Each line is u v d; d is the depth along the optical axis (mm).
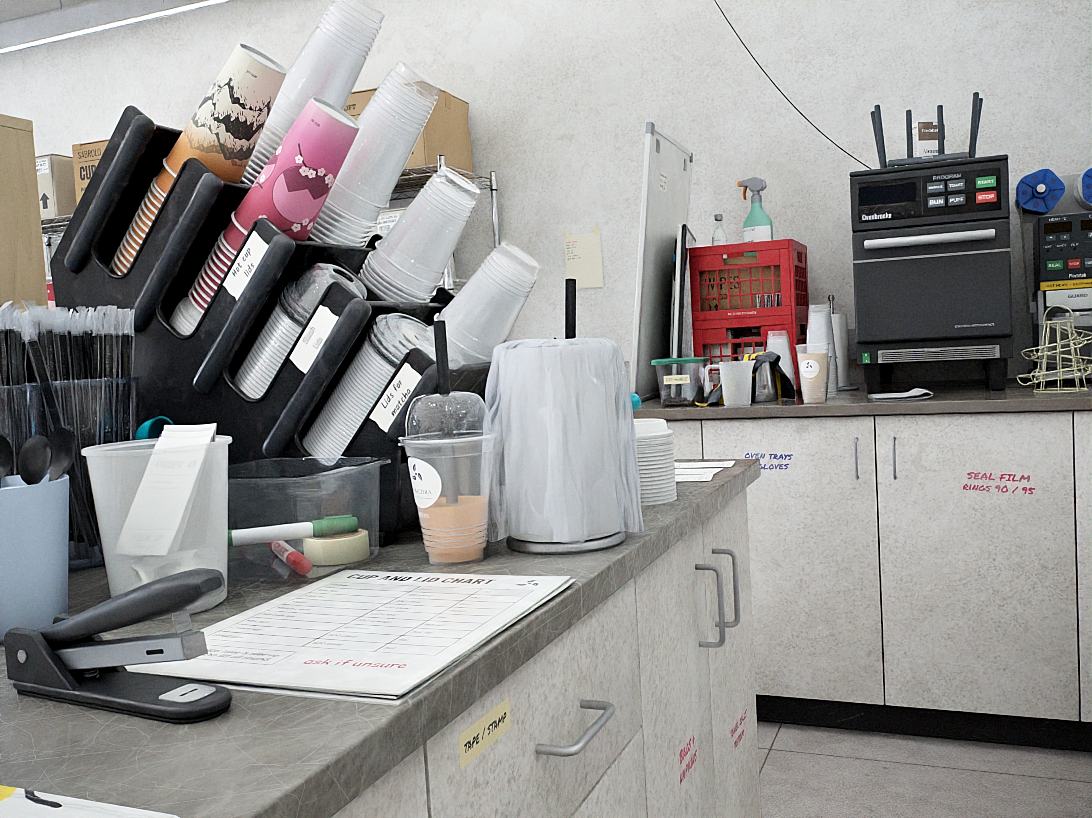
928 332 2775
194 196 1110
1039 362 2676
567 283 1078
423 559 987
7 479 837
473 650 681
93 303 1195
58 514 790
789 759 2598
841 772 2506
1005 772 2454
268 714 583
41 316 1074
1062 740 2565
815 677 2725
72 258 1187
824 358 2700
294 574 953
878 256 2809
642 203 3017
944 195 2750
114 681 628
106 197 1160
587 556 958
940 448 2556
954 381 3301
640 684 1064
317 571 960
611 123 3780
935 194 2759
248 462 1125
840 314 3166
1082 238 2883
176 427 891
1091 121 3174
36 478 766
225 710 590
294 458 1100
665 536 1093
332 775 513
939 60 3329
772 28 3526
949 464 2550
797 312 3165
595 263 3845
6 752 547
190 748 538
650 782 1084
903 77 3375
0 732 578
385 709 580
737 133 3602
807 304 3387
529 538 986
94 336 1043
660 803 1116
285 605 819
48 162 4315
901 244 2734
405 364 1036
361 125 1204
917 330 2786
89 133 4772
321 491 1090
